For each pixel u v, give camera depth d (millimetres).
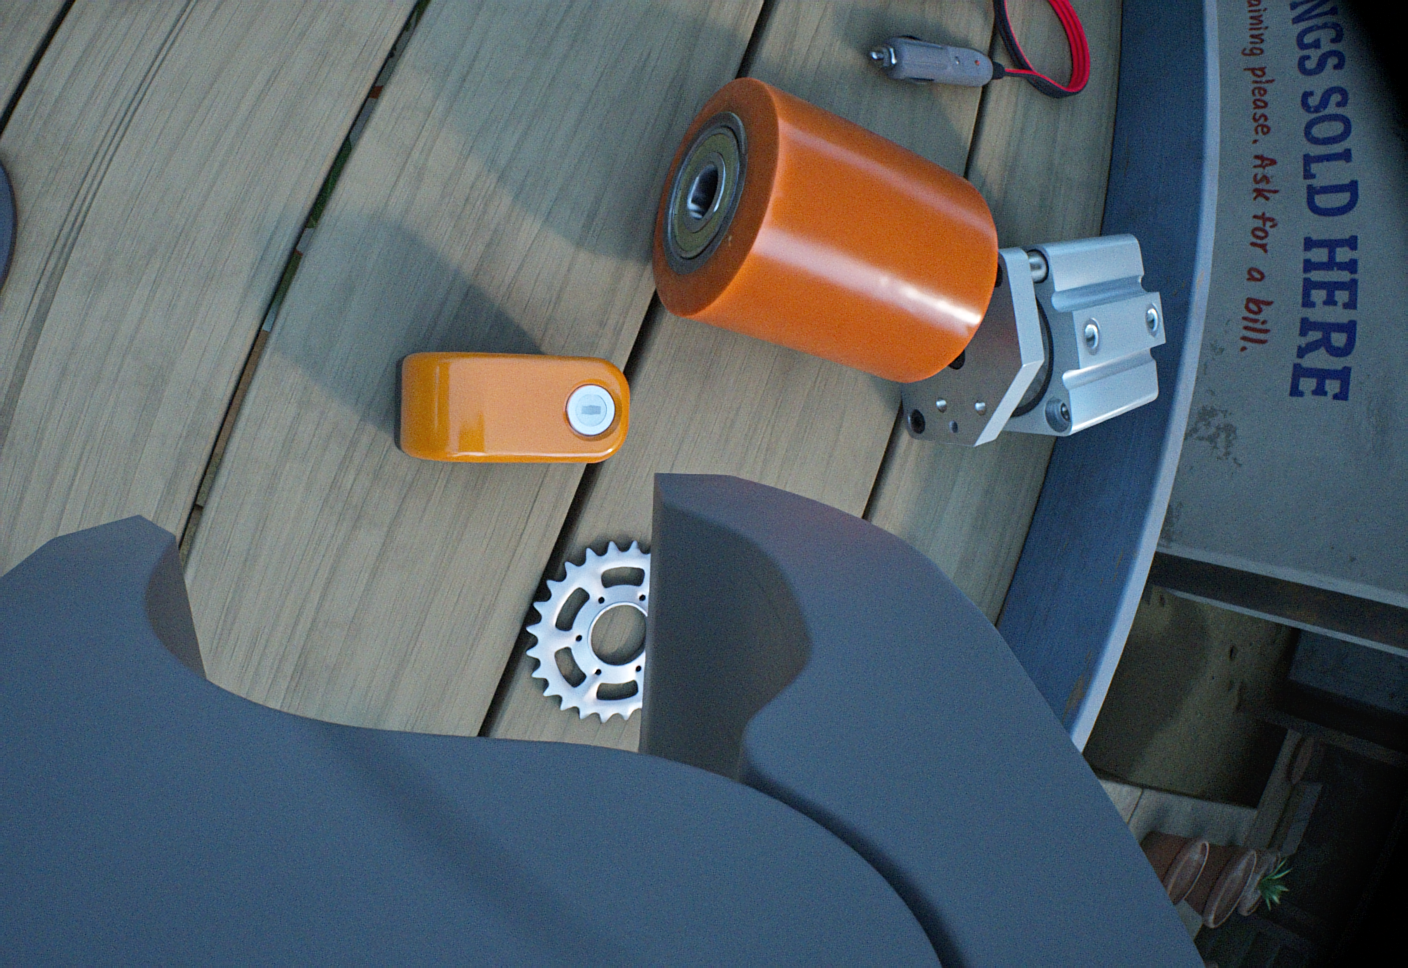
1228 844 1066
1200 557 1125
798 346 277
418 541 296
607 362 253
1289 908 1588
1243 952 1745
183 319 264
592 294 304
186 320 265
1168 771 1700
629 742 327
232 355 270
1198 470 1133
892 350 268
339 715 293
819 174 230
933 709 51
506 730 312
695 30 305
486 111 286
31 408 251
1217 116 317
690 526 95
